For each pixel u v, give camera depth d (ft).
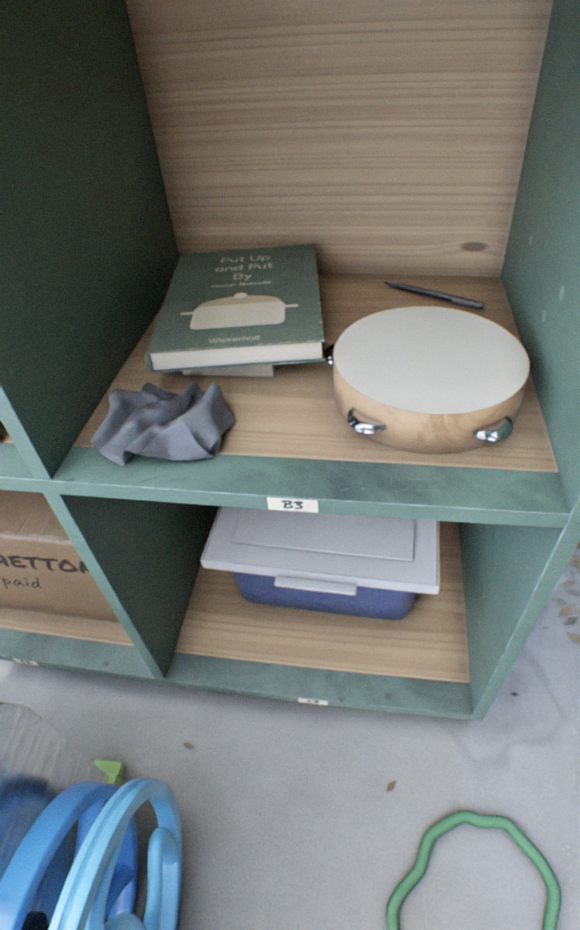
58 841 1.648
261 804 2.612
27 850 1.575
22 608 3.034
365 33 1.853
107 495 1.664
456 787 2.603
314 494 1.542
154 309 2.349
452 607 2.905
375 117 2.045
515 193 2.163
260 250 2.342
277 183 2.282
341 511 1.552
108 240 1.906
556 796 2.534
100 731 2.919
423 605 2.927
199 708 2.985
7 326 1.407
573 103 1.500
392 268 2.483
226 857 2.455
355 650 2.769
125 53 1.908
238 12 1.860
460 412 1.514
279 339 1.793
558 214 1.620
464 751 2.723
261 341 1.792
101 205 1.837
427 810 2.540
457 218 2.274
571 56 1.522
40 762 1.925
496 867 2.348
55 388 1.650
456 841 2.436
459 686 2.590
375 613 2.831
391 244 2.402
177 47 1.964
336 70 1.949
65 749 2.107
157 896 1.929
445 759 2.702
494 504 1.469
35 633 2.952
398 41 1.856
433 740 2.775
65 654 2.850
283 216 2.383
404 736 2.802
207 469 1.644
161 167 2.298
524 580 1.815
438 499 1.496
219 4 1.850
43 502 2.625
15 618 3.029
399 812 2.544
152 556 2.490
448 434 1.563
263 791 2.655
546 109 1.766
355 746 2.784
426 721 2.849
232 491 1.572
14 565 2.675
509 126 1.994
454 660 2.688
